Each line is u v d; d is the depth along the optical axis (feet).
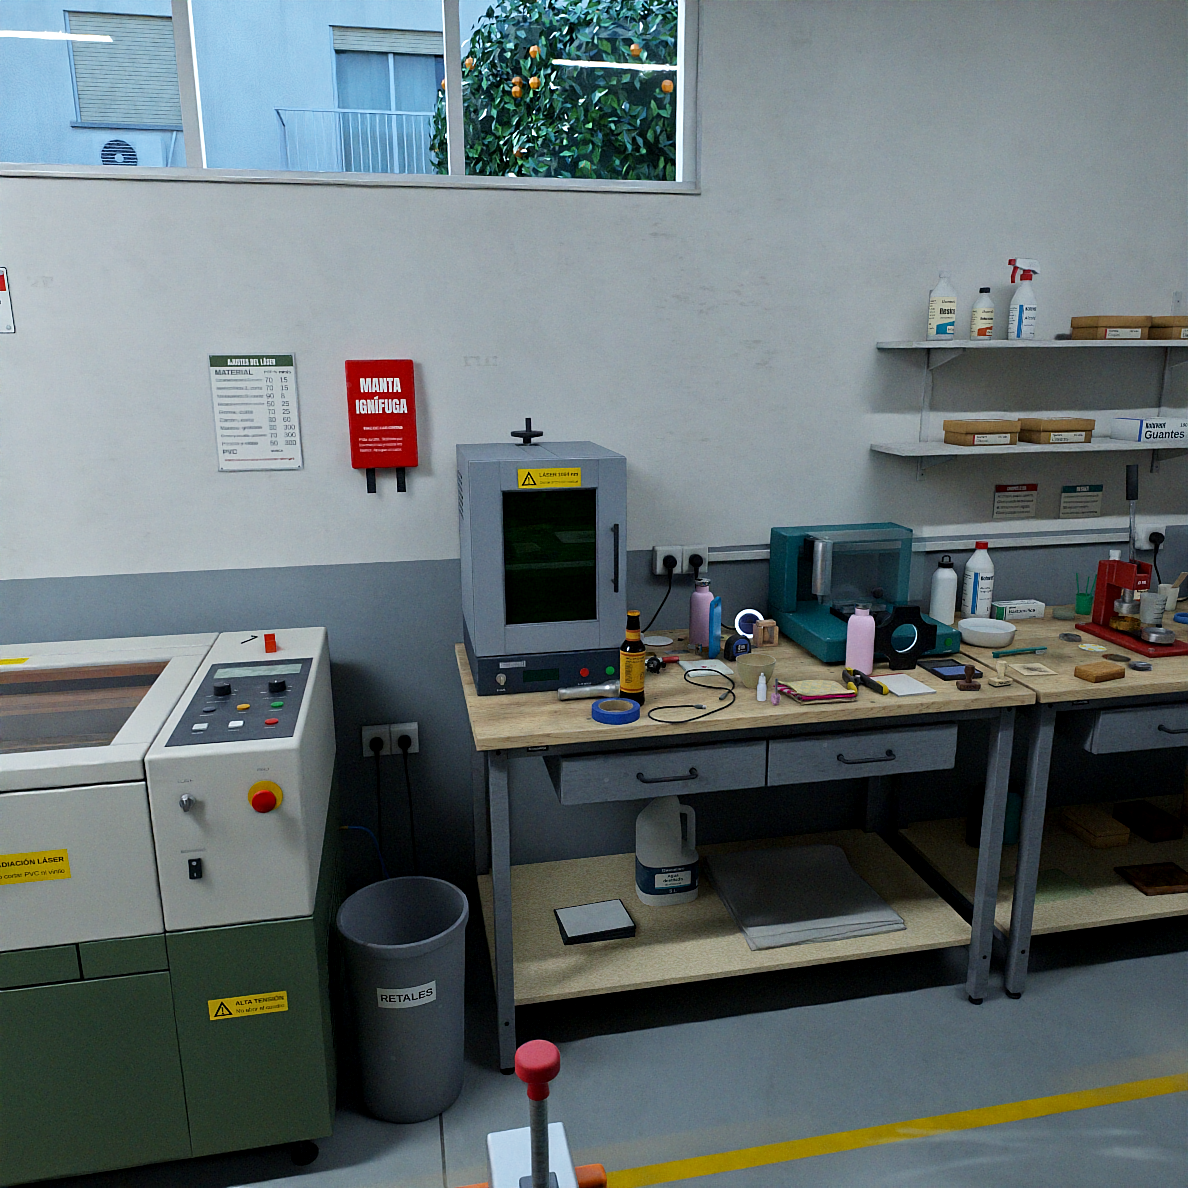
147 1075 6.390
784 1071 7.849
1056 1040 8.181
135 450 8.413
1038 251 9.643
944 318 9.110
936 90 9.074
